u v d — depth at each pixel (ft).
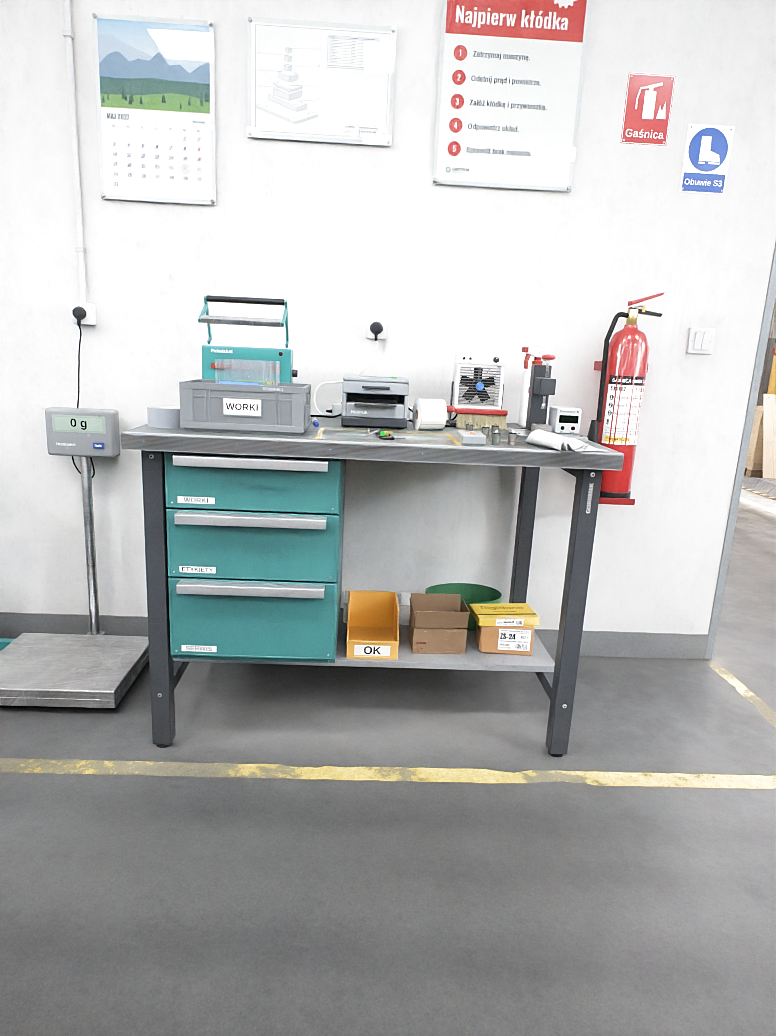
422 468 7.728
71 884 4.452
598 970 4.007
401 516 7.855
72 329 7.245
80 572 7.892
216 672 7.449
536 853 4.938
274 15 6.608
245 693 7.026
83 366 7.340
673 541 8.035
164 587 5.638
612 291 7.329
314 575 5.637
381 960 4.004
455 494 7.813
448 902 4.454
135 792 5.394
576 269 7.263
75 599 7.969
